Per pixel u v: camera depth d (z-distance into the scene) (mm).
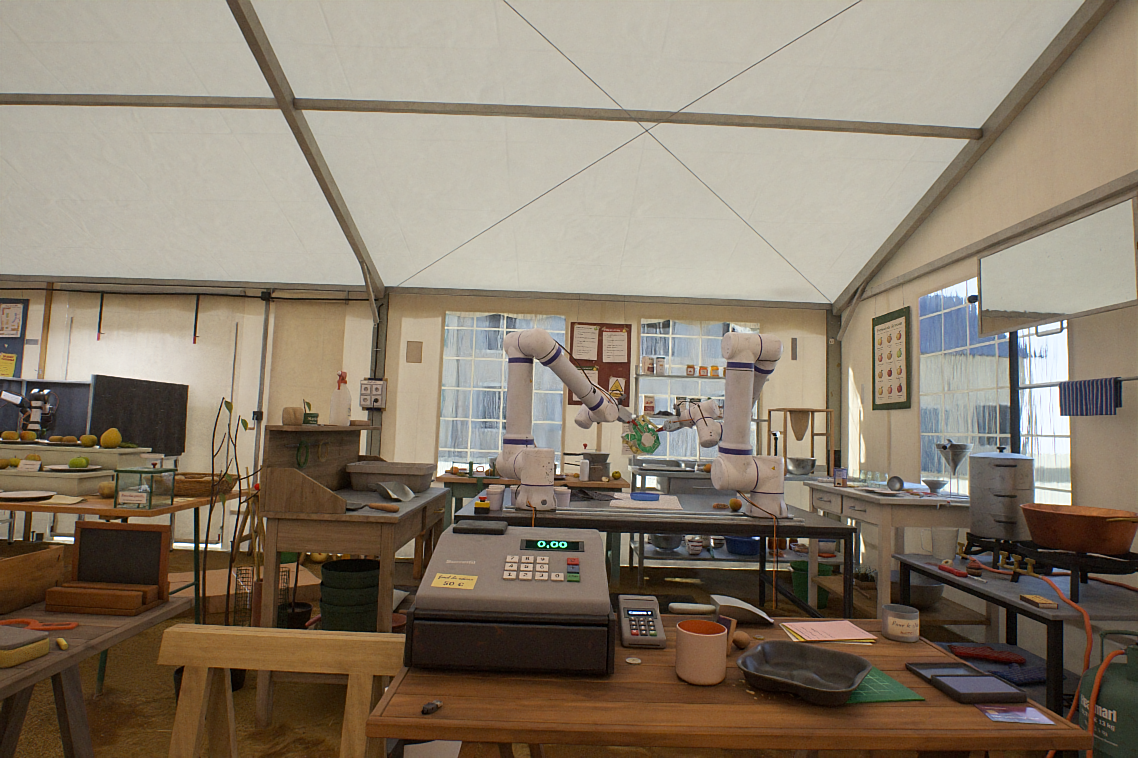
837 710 871
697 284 5149
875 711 870
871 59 3080
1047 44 2962
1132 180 2513
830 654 1011
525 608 983
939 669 1027
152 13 2946
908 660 1075
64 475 2676
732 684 956
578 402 5289
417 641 948
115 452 2933
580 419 3359
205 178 4062
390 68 3241
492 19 2947
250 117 3580
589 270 4978
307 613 3139
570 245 4660
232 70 3272
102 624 1101
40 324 5305
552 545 1154
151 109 3529
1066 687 2428
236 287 5300
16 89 3406
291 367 5281
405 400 5296
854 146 3646
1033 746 802
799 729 812
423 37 3050
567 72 3229
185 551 5052
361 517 2268
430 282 5266
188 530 5175
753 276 4996
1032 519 2357
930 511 3126
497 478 4437
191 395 5263
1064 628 2851
